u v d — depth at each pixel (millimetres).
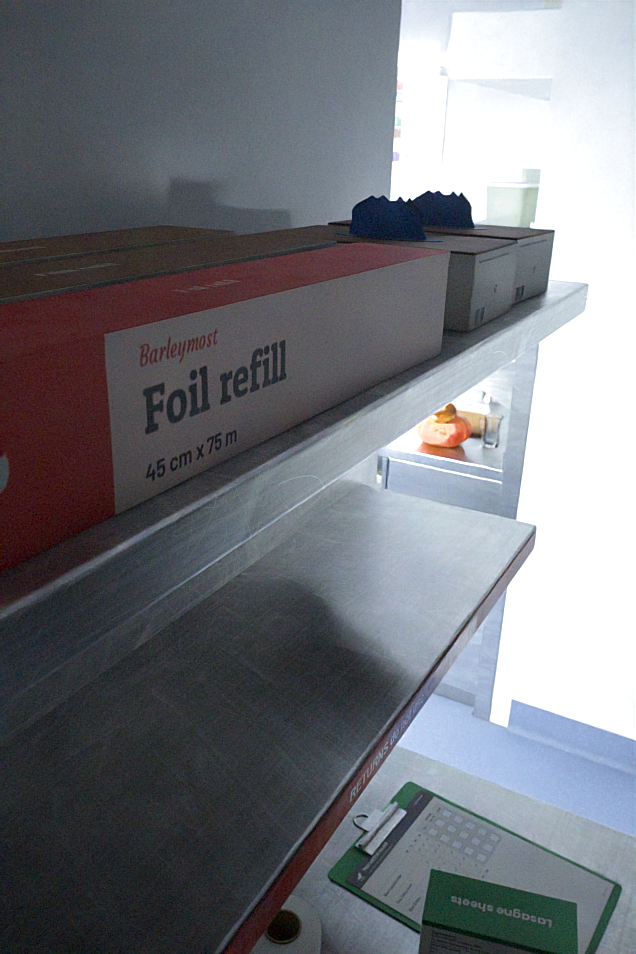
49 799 618
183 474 367
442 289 588
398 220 742
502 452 2706
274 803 621
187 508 344
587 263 2203
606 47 2023
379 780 1290
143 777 642
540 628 2620
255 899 542
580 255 2205
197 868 563
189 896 542
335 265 495
